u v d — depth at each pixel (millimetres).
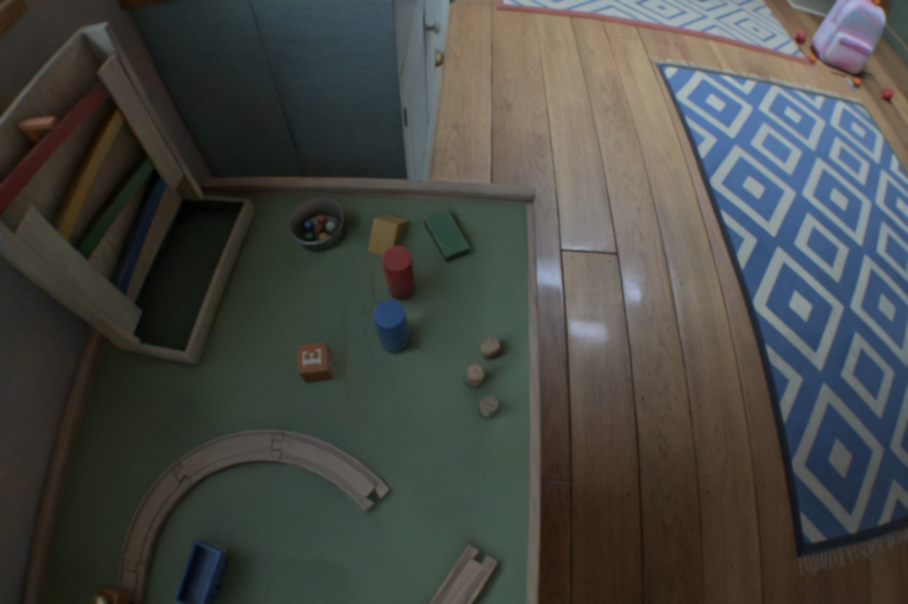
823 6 2495
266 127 861
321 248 698
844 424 1113
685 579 951
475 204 757
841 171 1622
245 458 552
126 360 619
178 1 607
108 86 462
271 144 903
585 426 1141
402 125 852
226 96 789
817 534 971
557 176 1533
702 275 1358
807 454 1078
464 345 642
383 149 910
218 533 513
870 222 1492
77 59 433
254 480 548
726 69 1922
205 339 635
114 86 473
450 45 1903
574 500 1054
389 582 496
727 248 1404
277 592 484
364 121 846
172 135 814
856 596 879
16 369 476
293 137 885
